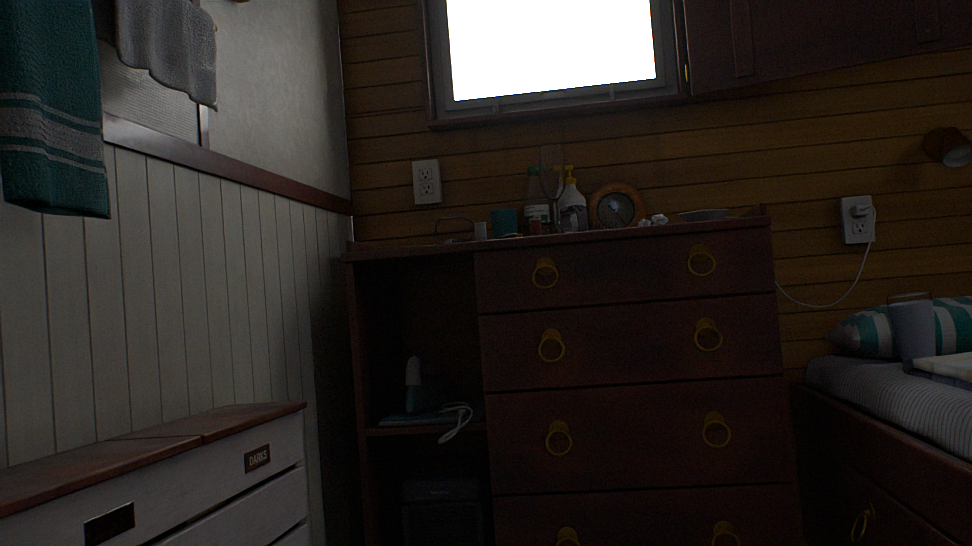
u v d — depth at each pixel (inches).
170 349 53.56
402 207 93.05
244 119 67.61
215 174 61.27
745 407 70.90
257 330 66.76
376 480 78.59
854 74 86.62
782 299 87.06
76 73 39.88
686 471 71.45
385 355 85.12
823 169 86.82
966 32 74.45
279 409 53.19
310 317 78.70
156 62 47.83
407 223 92.92
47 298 42.38
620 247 72.72
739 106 88.18
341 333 87.05
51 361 42.27
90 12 41.28
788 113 87.45
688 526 71.31
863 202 84.98
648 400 72.05
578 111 88.52
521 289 73.85
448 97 91.62
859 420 61.44
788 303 86.96
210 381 58.44
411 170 93.01
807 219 86.92
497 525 73.62
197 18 53.03
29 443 40.21
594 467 72.56
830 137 86.80
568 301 73.24
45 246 42.51
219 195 62.15
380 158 93.55
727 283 71.37
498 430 73.82
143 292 51.03
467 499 78.11
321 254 83.01
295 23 81.09
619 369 72.47
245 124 67.72
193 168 58.13
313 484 75.89
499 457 73.74
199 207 58.94
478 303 74.36
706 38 84.98
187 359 55.57
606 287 72.81
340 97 93.34
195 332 56.92
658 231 71.84
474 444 90.83
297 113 79.61
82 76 40.28
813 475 78.64
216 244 61.03
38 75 36.76
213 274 60.19
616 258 72.75
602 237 72.50
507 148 91.58
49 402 41.86
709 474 71.18
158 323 52.41
